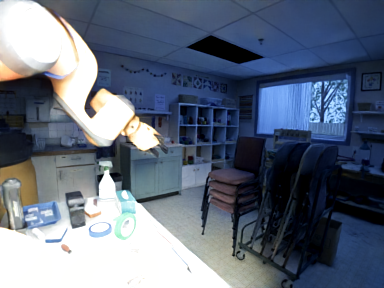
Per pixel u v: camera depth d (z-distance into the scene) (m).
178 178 3.346
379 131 2.635
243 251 1.748
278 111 4.061
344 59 2.737
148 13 1.807
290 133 3.195
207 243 2.058
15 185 0.563
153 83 3.461
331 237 1.659
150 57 3.167
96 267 0.651
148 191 3.024
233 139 4.478
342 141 3.043
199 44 2.586
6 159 1.066
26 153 1.251
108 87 3.003
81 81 0.413
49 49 0.247
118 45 2.633
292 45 2.435
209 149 4.051
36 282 0.212
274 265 1.489
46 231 0.877
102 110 0.594
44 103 2.409
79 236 0.867
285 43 2.390
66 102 0.434
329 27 1.862
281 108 3.946
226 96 4.611
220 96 4.492
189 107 3.857
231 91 4.696
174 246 0.841
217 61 3.308
